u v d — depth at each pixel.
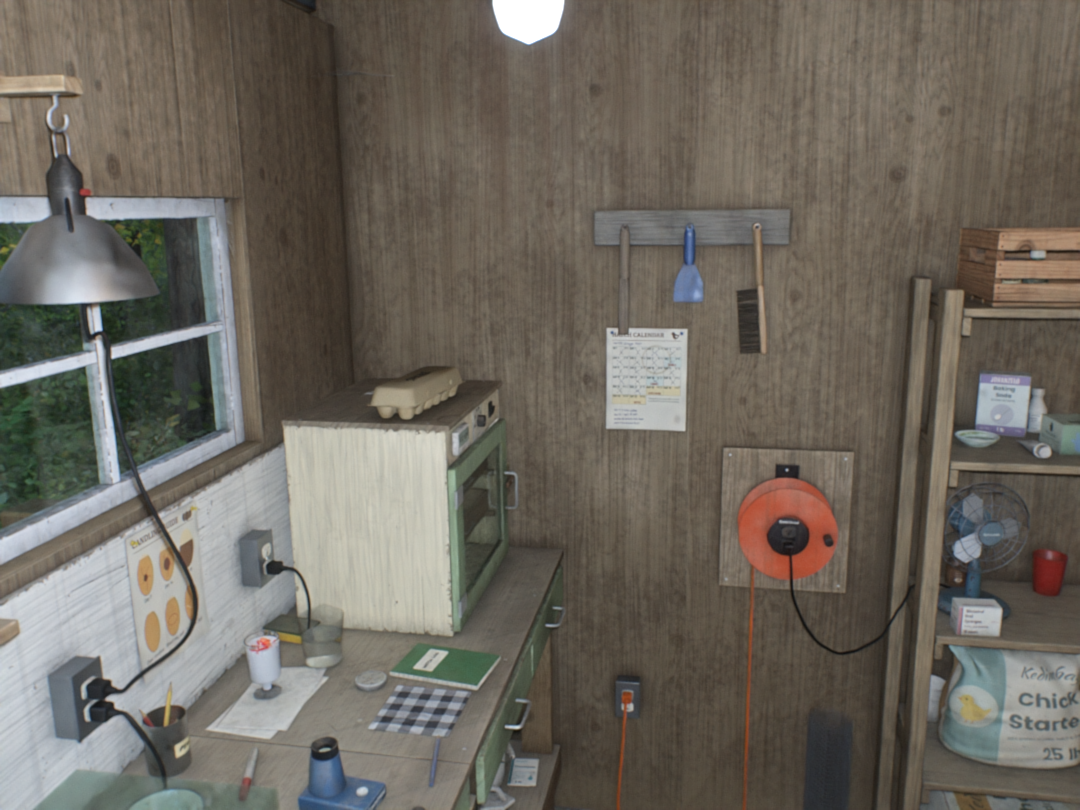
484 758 1.653
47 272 1.152
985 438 2.129
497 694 1.807
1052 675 2.159
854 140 2.208
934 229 2.219
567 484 2.532
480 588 2.216
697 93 2.335
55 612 1.397
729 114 2.248
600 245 2.357
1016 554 2.163
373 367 2.562
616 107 2.293
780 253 2.296
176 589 1.714
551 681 2.600
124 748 1.574
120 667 1.557
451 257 2.453
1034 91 2.116
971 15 2.106
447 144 2.390
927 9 2.120
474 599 2.160
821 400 2.356
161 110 1.650
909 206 2.218
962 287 2.139
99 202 1.556
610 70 2.276
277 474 2.108
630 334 2.407
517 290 2.440
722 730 2.606
